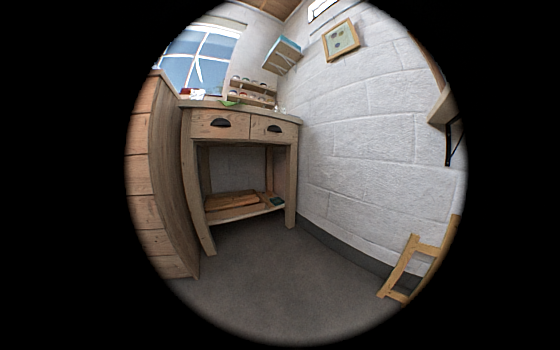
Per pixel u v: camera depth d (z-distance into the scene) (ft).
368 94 1.161
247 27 1.946
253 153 3.378
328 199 1.935
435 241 0.418
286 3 1.567
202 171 2.137
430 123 0.558
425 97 0.526
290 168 2.328
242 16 1.597
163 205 0.596
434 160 0.570
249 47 2.387
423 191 0.680
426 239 0.535
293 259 1.595
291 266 1.435
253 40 2.364
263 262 1.458
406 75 0.630
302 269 1.375
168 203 0.708
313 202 2.253
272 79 3.326
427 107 0.541
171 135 0.841
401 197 0.920
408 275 0.557
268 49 2.865
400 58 0.599
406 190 0.870
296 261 1.550
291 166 2.339
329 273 1.255
